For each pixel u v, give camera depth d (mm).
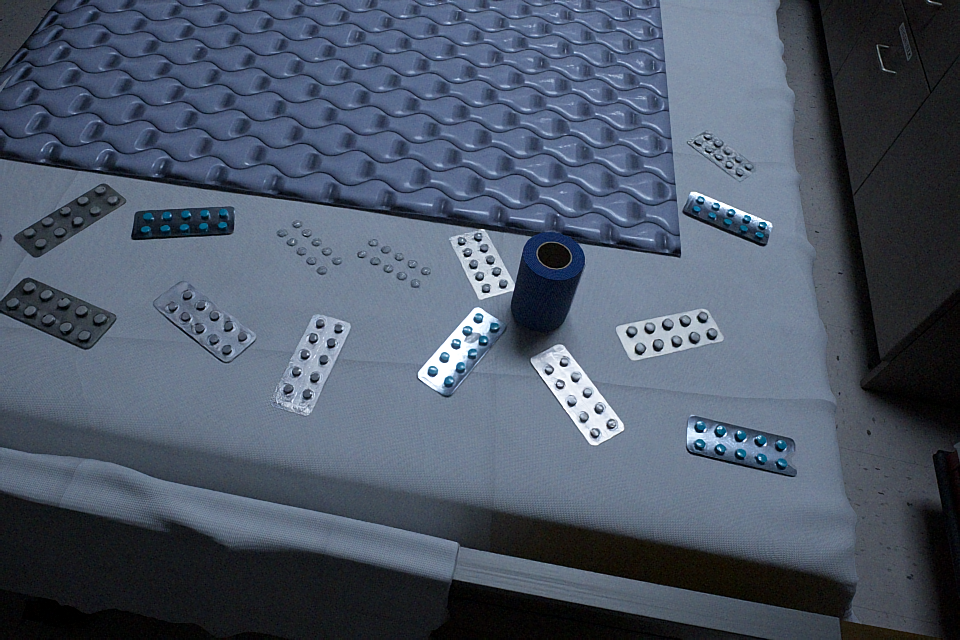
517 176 707
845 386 1426
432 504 525
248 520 431
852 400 1408
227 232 633
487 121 753
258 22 815
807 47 2146
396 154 708
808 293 665
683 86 834
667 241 681
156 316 576
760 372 605
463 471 526
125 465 566
